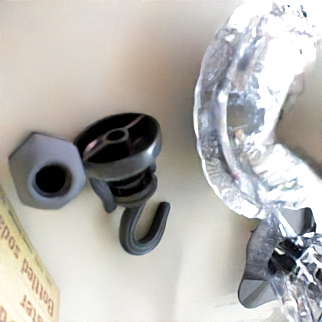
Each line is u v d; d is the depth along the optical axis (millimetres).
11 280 115
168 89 174
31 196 105
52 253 161
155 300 206
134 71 161
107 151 137
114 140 146
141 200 149
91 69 149
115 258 182
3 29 124
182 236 204
